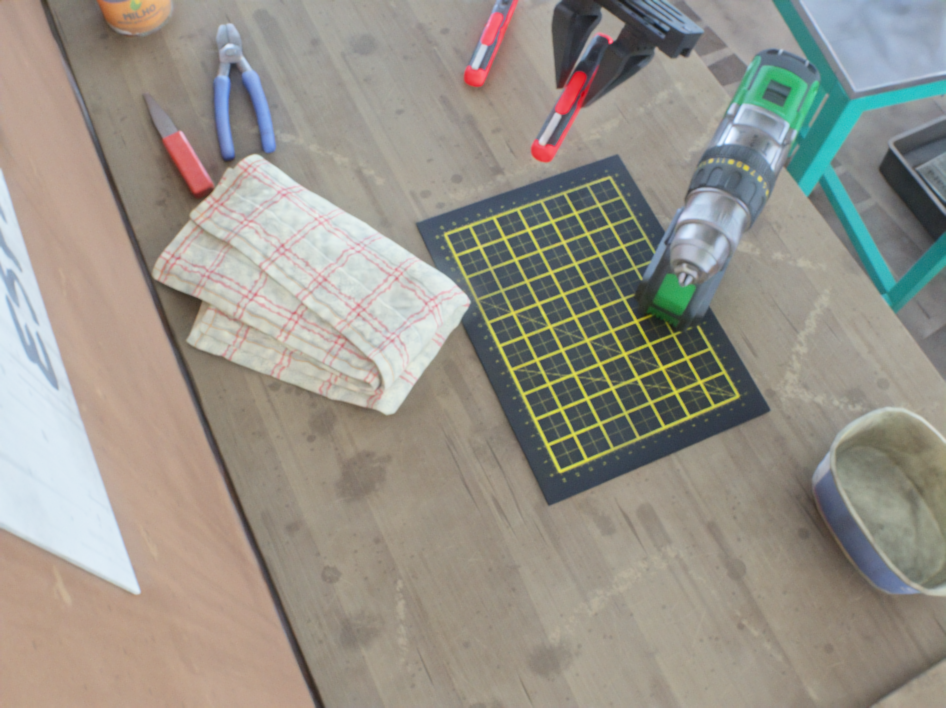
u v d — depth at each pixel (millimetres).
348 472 737
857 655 689
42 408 276
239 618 487
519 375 776
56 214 467
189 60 915
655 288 765
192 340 772
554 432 756
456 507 728
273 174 831
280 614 1357
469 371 779
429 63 923
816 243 848
